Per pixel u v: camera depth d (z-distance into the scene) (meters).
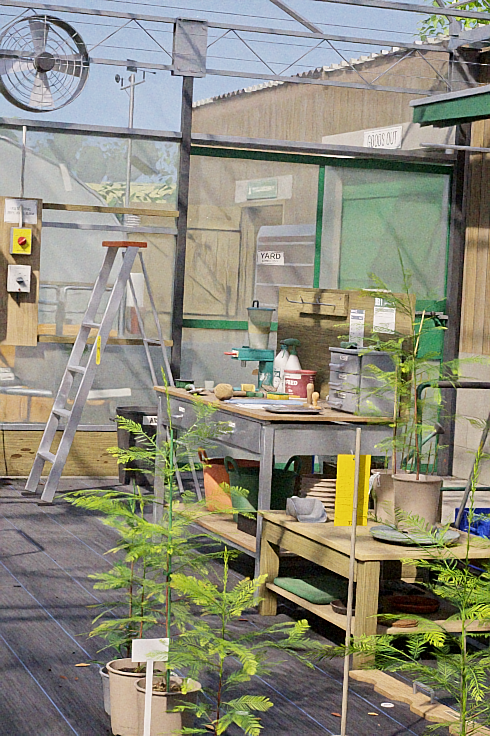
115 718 4.633
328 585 6.242
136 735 4.613
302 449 6.540
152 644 4.240
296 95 14.624
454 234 11.293
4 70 10.120
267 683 5.327
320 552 5.854
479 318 11.173
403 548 5.656
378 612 5.841
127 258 9.149
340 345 6.879
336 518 4.438
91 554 7.591
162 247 15.640
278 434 6.498
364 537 5.860
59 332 11.581
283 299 7.981
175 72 10.497
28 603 6.415
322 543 5.810
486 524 6.226
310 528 6.012
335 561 5.725
